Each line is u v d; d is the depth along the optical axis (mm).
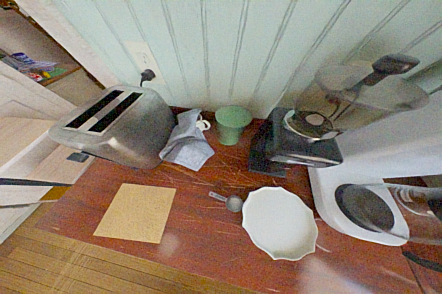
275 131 215
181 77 330
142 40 259
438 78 220
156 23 226
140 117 234
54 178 618
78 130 201
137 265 853
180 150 279
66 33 258
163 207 295
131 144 229
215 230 272
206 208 298
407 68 102
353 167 273
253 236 260
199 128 382
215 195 309
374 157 214
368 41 193
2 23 1524
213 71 295
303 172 356
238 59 258
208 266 239
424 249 258
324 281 229
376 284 228
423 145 162
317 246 259
